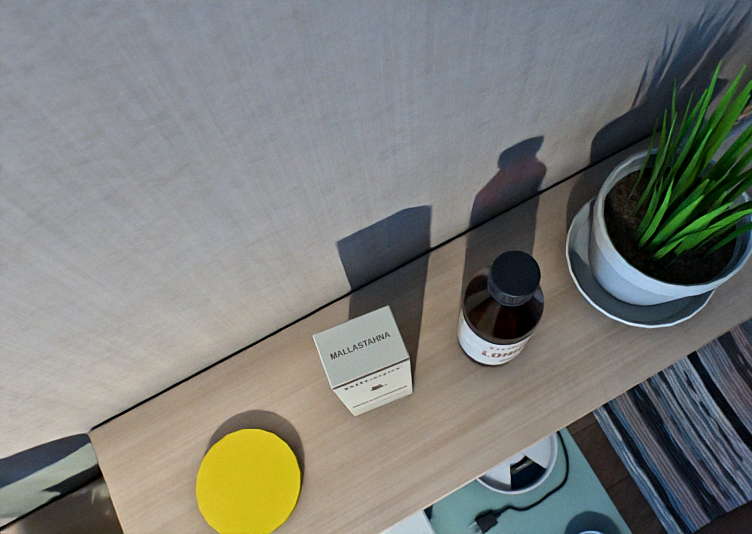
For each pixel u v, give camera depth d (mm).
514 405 513
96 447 515
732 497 1400
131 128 255
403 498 493
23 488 567
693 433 1448
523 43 347
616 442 1447
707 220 375
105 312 371
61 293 331
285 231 396
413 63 312
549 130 468
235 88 265
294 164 336
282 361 532
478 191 501
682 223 436
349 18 263
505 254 389
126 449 513
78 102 230
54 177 257
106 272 335
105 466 509
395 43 292
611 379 517
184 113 262
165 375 504
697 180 488
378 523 488
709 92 390
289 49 261
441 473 498
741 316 529
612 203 484
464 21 304
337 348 391
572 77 412
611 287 512
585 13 352
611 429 1457
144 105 248
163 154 278
